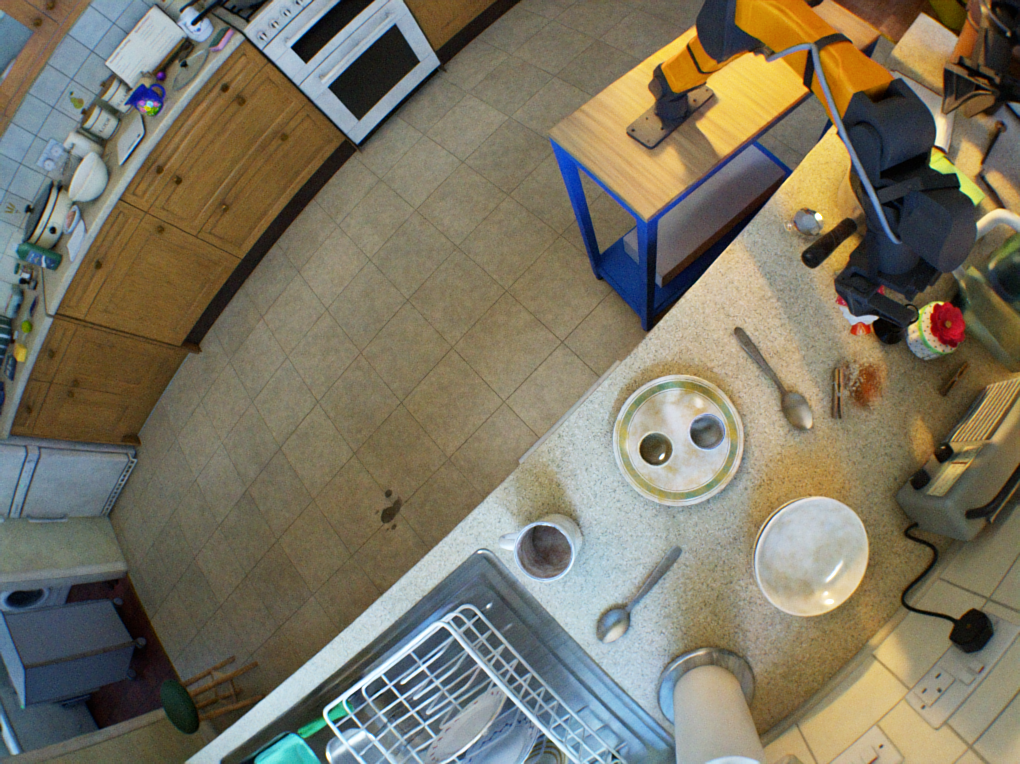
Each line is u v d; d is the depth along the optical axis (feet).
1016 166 1.620
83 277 4.705
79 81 4.062
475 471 5.397
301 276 6.808
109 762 3.807
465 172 6.247
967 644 0.970
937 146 1.805
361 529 5.700
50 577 5.398
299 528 5.993
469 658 2.121
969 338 1.653
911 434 1.695
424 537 5.428
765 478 1.887
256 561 6.133
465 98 6.547
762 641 1.736
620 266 4.834
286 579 5.918
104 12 3.652
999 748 0.550
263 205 6.270
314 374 6.368
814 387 1.888
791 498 1.832
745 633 1.769
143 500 7.222
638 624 1.924
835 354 1.880
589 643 1.970
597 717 1.886
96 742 3.885
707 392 1.976
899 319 1.245
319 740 2.249
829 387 1.865
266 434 6.460
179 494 6.895
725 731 1.212
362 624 2.321
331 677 2.302
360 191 6.778
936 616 1.247
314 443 6.156
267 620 5.903
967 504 1.199
